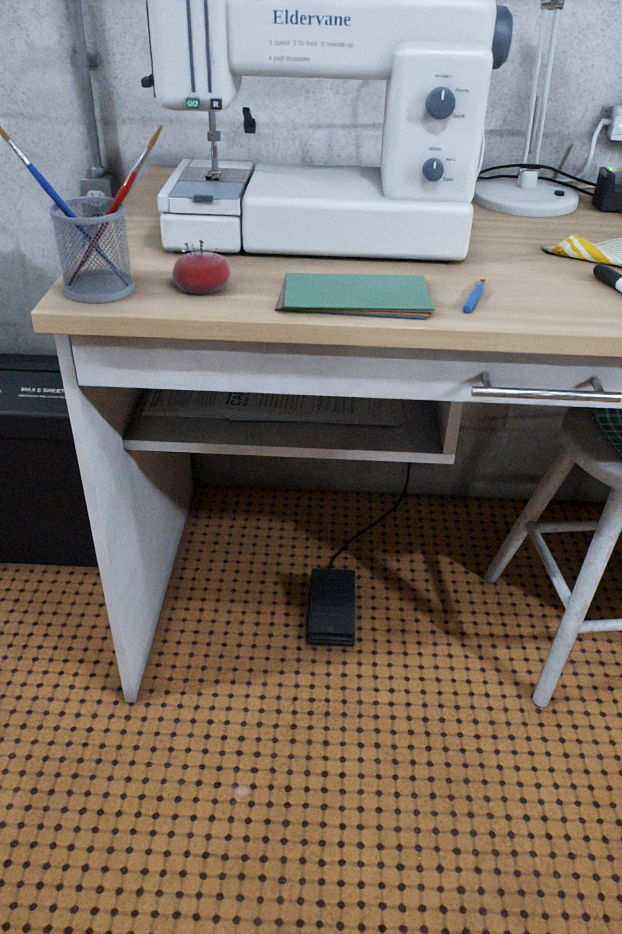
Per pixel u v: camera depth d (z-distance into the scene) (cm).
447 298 90.2
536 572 158.4
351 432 118.0
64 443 137.3
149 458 132.5
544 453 171.0
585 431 120.0
